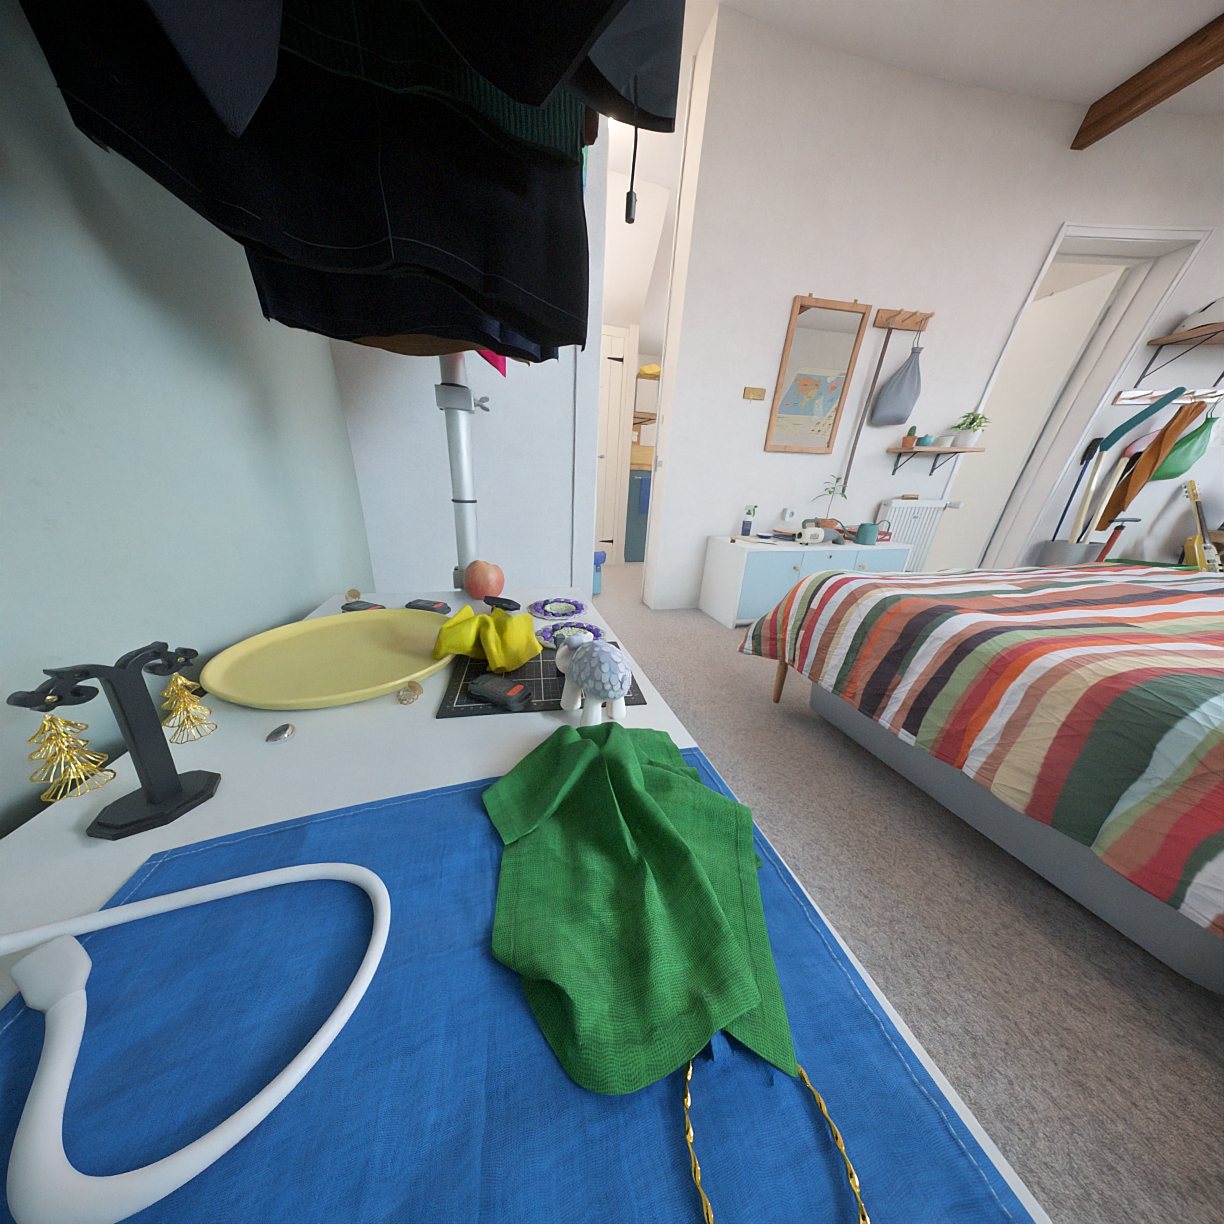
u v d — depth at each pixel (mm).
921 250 2286
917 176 2163
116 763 357
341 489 985
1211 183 2645
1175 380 3090
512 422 1163
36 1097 189
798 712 1499
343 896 251
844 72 1940
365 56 357
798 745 1314
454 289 448
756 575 2200
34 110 440
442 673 505
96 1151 182
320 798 319
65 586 387
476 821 300
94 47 354
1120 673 769
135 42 376
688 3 1751
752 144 1907
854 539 2421
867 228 2166
